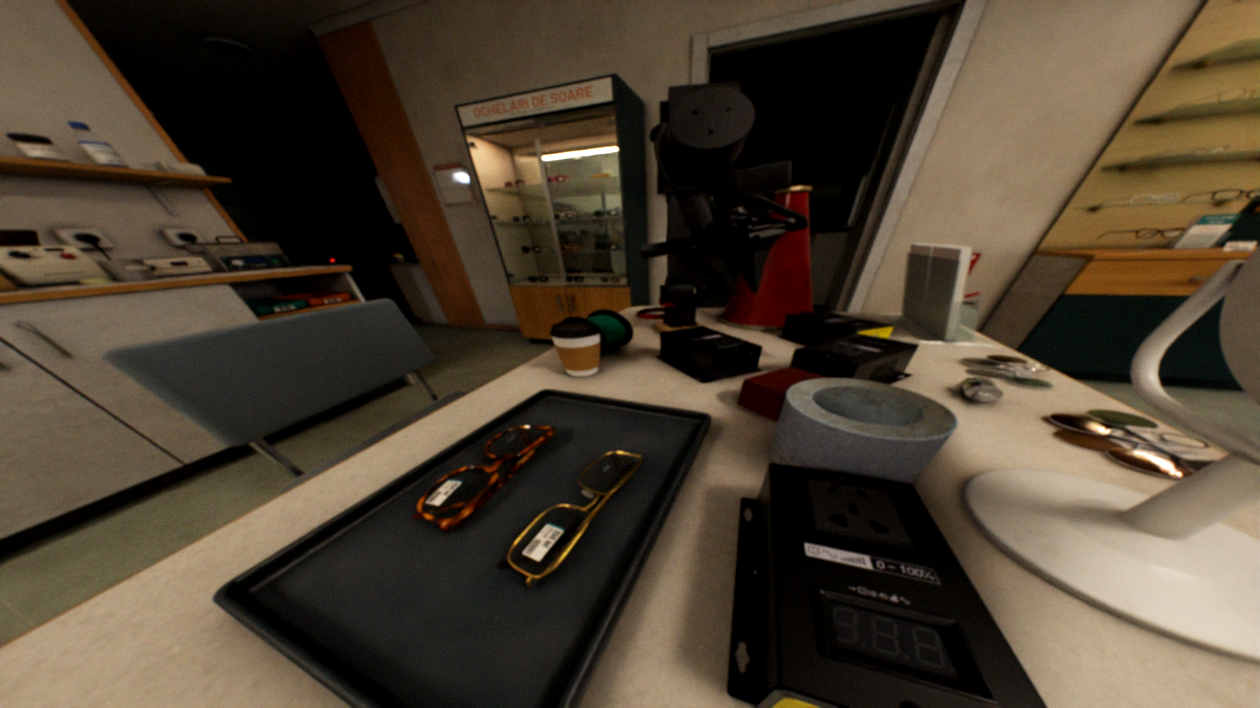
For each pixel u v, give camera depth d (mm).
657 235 2059
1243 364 180
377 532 230
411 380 1831
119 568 833
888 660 120
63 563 853
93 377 921
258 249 1361
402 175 2326
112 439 967
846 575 148
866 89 3063
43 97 1064
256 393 544
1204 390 1471
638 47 1555
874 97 3176
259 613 174
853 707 107
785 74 2705
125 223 1238
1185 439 301
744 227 348
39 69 1051
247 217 4412
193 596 197
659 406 362
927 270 597
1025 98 1311
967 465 279
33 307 827
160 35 1921
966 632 126
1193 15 1102
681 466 267
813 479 203
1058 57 1230
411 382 1835
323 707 148
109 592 202
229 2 1688
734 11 1397
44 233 1103
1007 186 1475
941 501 244
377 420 1493
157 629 181
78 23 1093
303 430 1434
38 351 843
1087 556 189
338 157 4290
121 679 160
